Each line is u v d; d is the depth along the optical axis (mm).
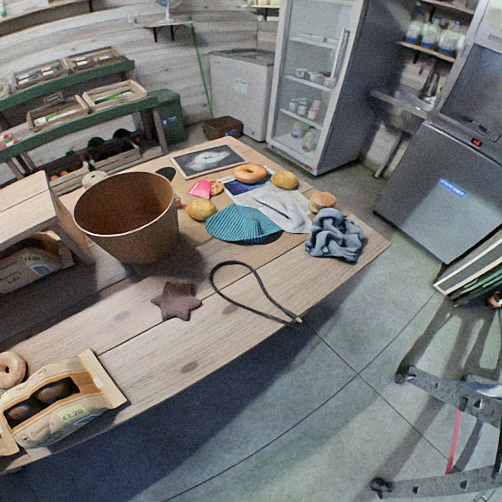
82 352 390
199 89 2308
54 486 640
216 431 909
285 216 621
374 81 1394
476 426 825
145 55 1725
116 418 334
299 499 700
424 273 1441
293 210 628
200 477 769
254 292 495
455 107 1055
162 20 1430
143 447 840
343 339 1188
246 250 559
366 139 1998
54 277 498
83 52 1361
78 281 495
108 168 1792
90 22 1245
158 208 561
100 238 383
